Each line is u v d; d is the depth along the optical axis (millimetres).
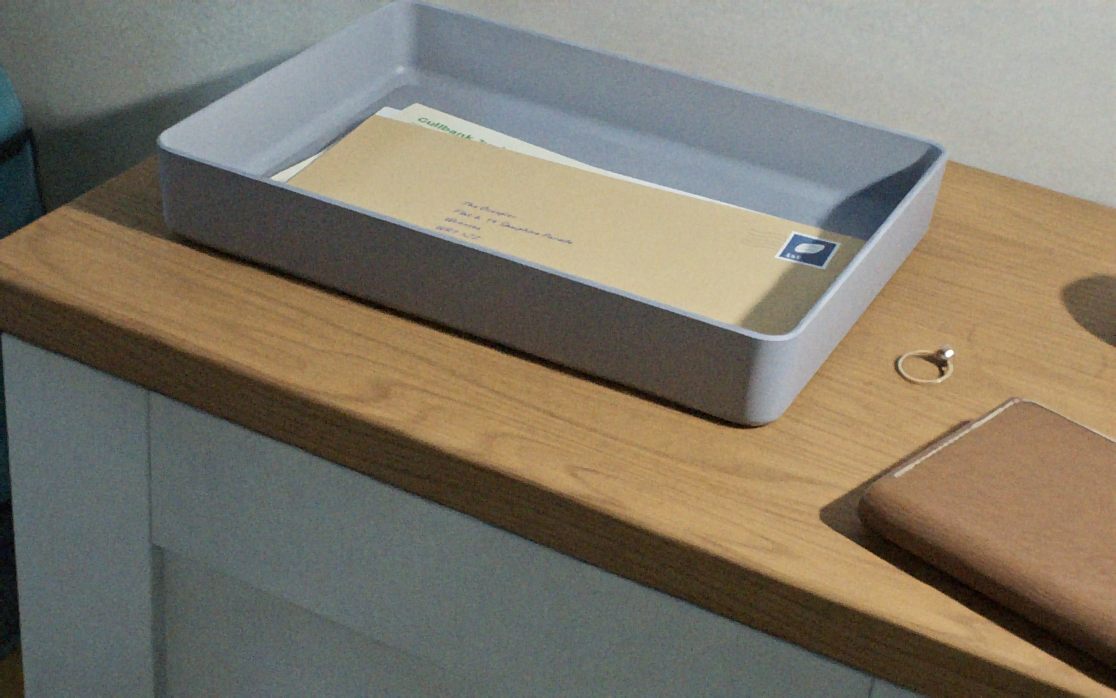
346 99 889
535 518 676
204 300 749
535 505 674
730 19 937
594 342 714
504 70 903
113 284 753
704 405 705
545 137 884
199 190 765
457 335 743
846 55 917
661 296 763
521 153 856
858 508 654
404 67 923
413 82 920
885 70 911
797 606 639
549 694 718
